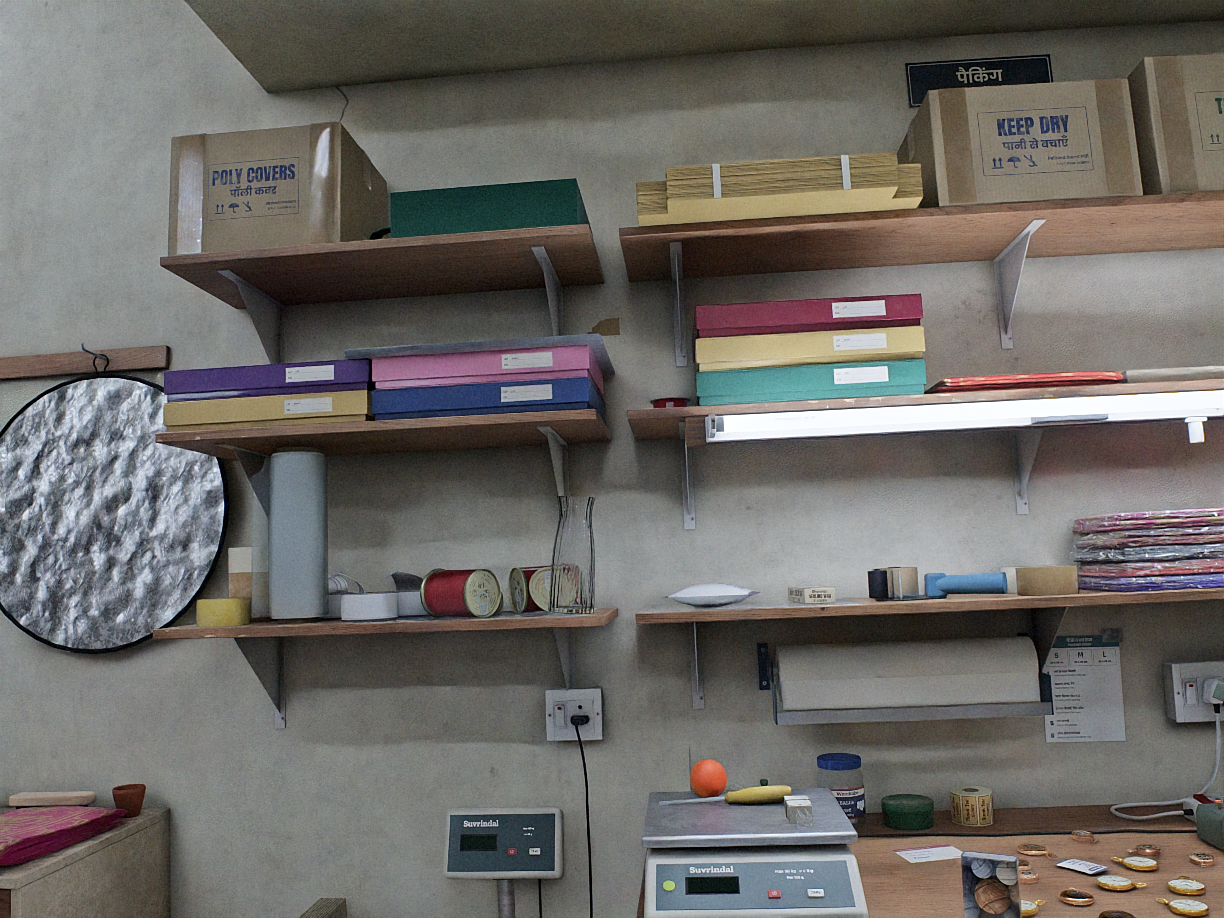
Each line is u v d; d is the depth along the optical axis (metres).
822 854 1.220
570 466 1.887
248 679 1.895
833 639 1.803
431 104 2.006
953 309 1.856
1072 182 1.596
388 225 1.982
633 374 1.898
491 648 1.859
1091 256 1.844
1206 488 1.773
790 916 1.140
